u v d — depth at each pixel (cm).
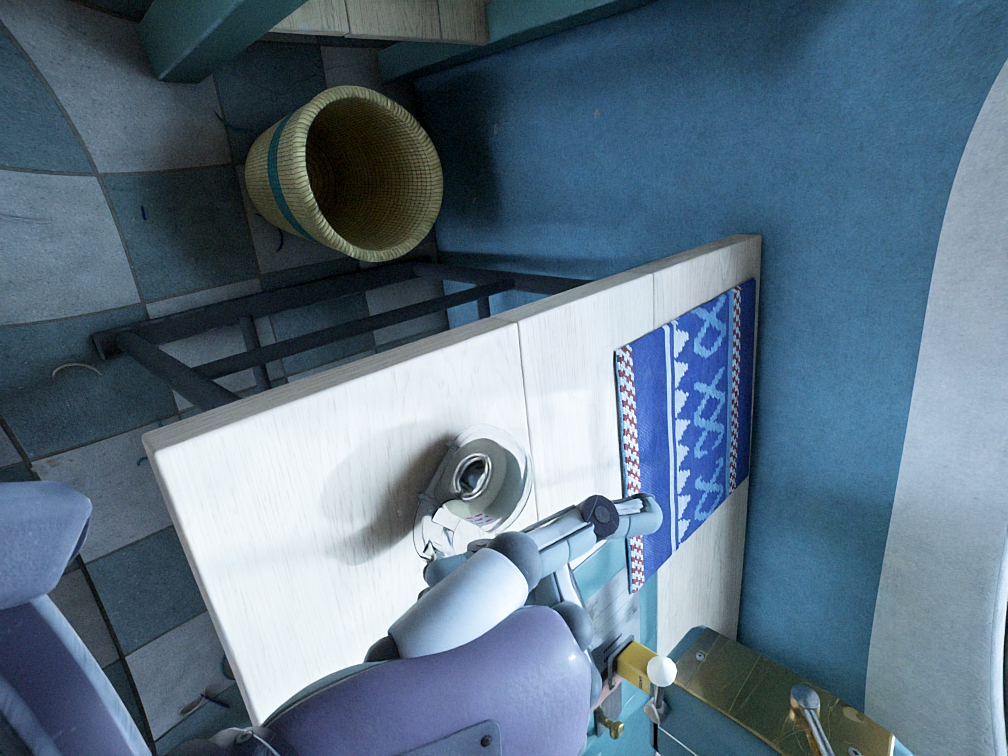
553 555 19.5
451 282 126.1
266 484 30.5
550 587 19.8
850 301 66.4
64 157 78.1
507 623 16.8
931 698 75.4
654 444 58.9
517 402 43.6
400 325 122.8
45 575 9.8
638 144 80.8
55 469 83.5
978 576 66.2
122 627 94.2
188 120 86.7
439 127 112.4
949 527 66.1
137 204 84.1
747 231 73.2
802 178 65.9
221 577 29.5
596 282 52.6
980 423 60.6
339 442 33.2
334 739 13.1
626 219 86.4
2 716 10.1
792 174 66.6
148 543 94.2
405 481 37.2
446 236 122.1
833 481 75.1
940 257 58.3
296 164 71.4
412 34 75.5
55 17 77.2
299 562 32.7
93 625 91.4
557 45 85.5
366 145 95.1
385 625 38.3
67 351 81.6
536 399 45.1
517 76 93.4
